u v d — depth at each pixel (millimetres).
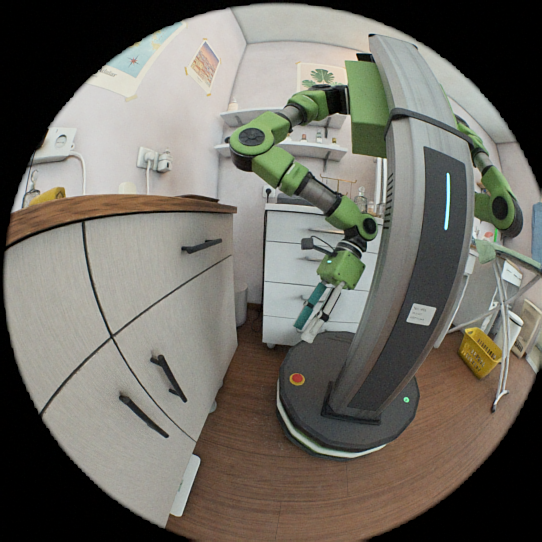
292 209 589
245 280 1247
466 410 263
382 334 224
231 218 527
